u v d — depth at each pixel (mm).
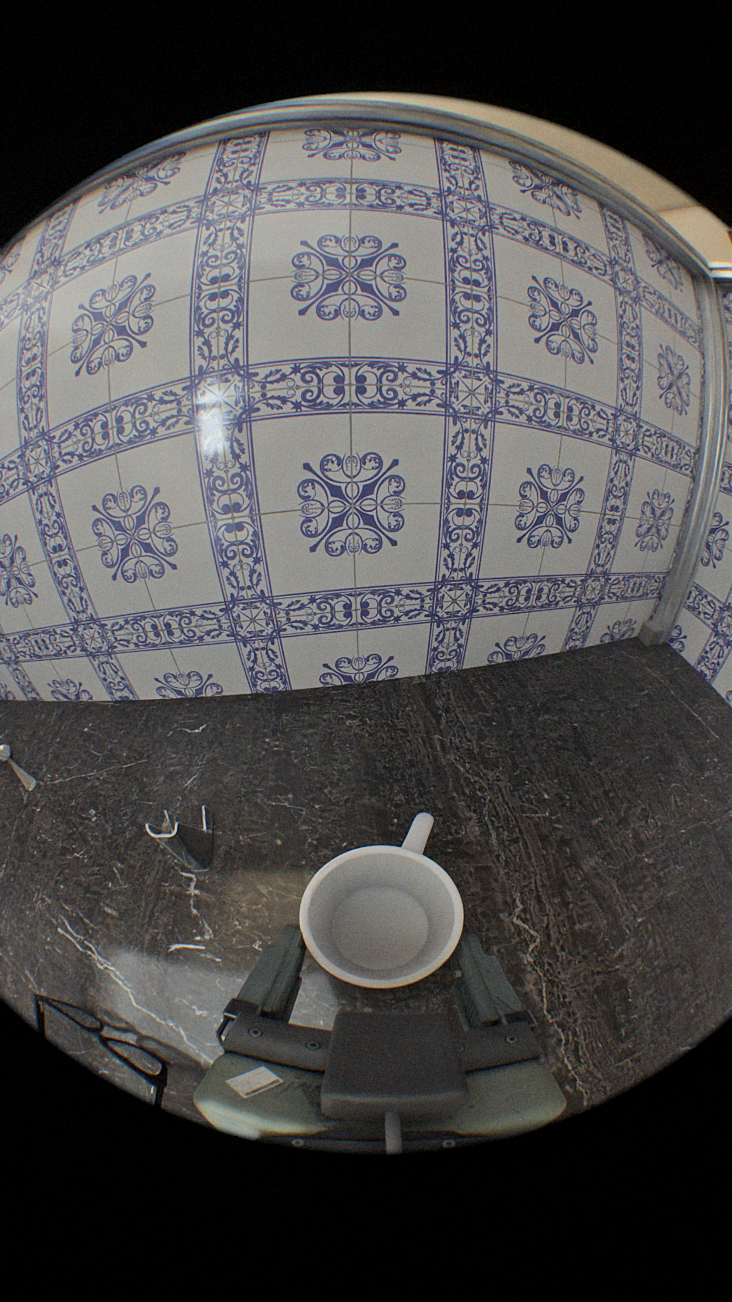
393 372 243
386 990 138
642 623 498
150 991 96
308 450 273
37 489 210
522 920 179
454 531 343
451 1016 113
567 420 284
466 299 203
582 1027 70
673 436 299
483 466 307
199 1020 88
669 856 185
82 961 88
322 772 322
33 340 109
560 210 109
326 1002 127
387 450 285
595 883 191
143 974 109
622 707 374
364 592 366
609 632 489
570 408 276
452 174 92
